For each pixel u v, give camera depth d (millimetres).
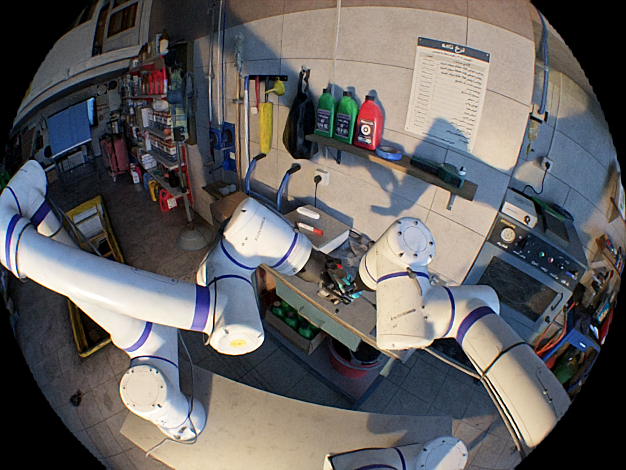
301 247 520
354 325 913
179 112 2027
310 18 988
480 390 1304
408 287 390
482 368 266
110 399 1033
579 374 716
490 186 819
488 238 1045
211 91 1799
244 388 753
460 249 1015
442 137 879
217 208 1451
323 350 1472
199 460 489
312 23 998
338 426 657
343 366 1257
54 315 1384
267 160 1670
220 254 499
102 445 654
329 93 1046
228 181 2141
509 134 683
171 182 2826
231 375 1443
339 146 1046
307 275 551
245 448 564
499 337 270
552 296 951
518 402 167
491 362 252
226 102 1720
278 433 625
